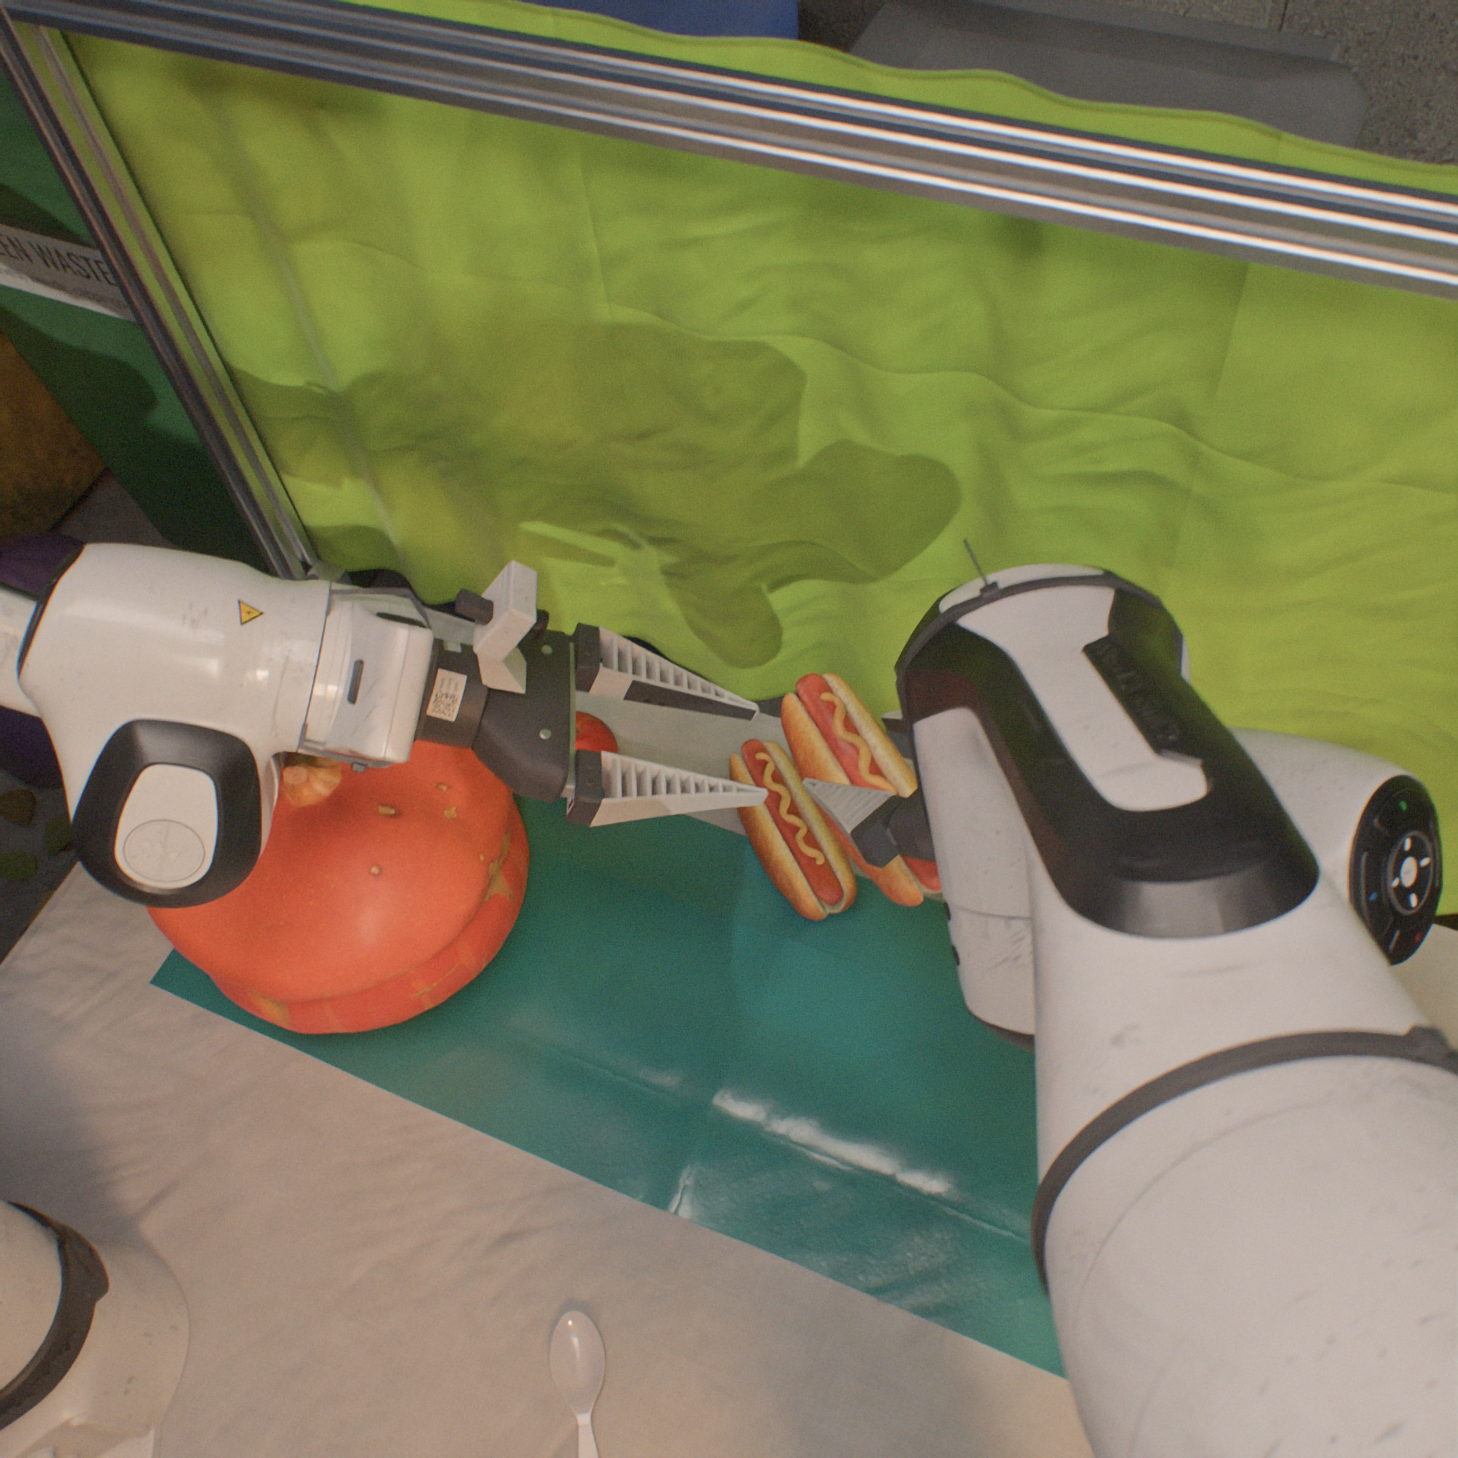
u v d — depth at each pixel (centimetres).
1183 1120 29.1
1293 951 32.0
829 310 82.1
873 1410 86.2
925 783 52.8
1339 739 93.7
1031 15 137.4
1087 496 85.1
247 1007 95.8
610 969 103.6
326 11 74.6
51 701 67.5
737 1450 85.6
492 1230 94.0
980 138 63.8
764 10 142.9
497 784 94.6
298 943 87.3
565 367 95.4
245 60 77.0
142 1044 103.4
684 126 69.3
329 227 92.8
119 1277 87.6
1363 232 59.0
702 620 110.9
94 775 68.7
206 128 90.6
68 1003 105.8
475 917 94.5
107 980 106.6
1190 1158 28.0
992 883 50.7
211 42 77.2
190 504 208.7
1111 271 71.6
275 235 94.4
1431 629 82.9
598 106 70.7
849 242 77.1
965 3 139.5
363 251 93.7
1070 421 80.4
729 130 68.7
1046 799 37.4
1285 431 73.9
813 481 95.1
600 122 70.6
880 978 101.5
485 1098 99.0
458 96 73.0
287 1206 96.0
